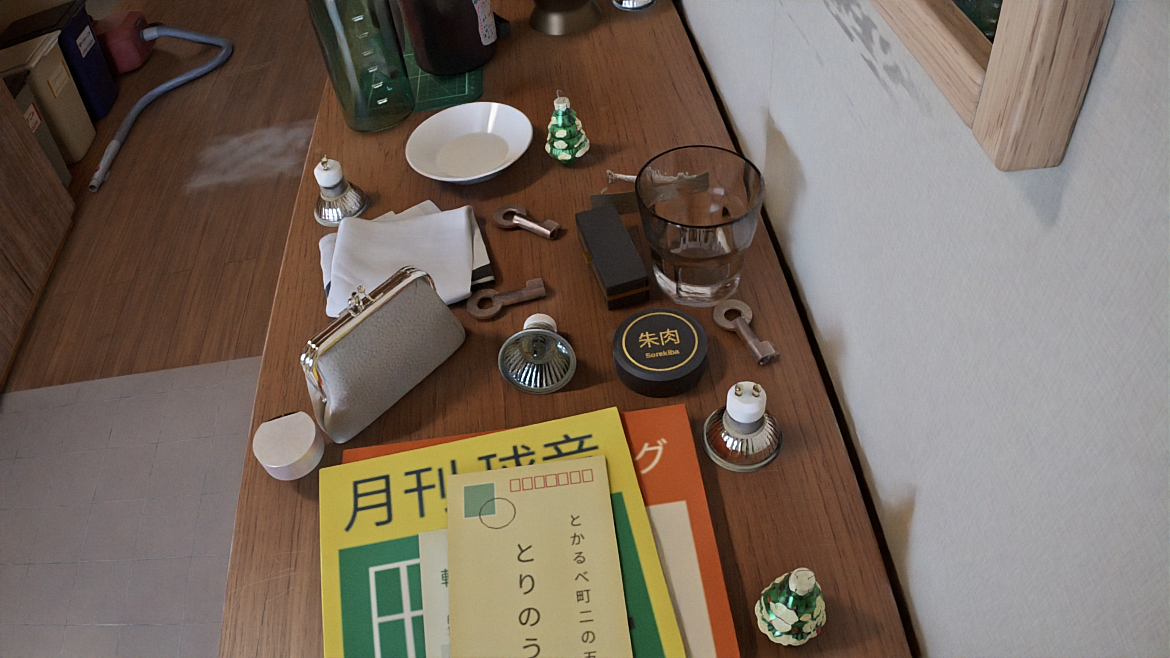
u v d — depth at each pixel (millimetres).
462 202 657
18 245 1925
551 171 672
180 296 2006
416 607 409
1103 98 199
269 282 2003
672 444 469
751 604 416
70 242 2232
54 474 1655
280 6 3135
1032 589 274
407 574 422
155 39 3124
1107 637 221
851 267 454
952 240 318
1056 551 256
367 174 697
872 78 375
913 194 351
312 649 419
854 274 450
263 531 471
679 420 479
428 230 621
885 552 449
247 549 463
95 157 2542
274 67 2769
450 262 594
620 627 390
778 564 429
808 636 385
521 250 612
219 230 2169
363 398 496
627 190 647
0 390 1839
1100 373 222
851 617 404
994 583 308
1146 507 200
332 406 481
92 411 1772
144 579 1467
